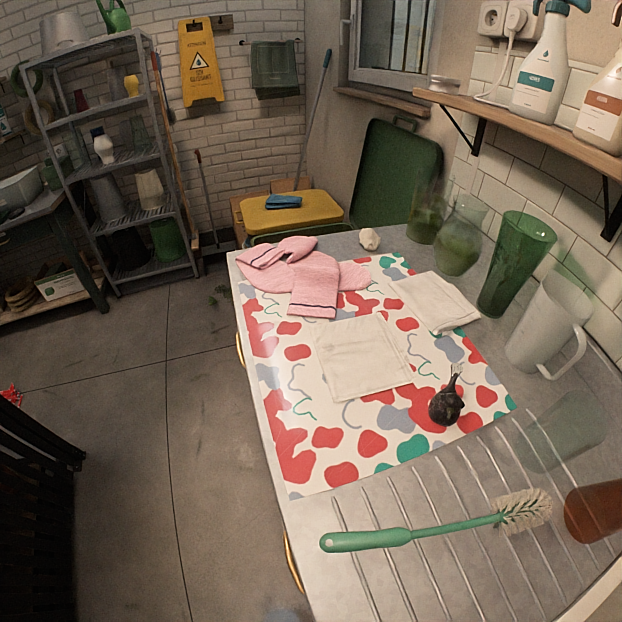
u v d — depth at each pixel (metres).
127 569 0.854
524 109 0.359
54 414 1.311
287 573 0.909
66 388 1.433
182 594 0.819
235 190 2.145
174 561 0.908
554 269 0.524
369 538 0.303
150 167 1.651
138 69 1.300
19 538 0.602
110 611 0.719
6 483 0.650
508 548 0.294
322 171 1.841
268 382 0.491
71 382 1.464
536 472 0.364
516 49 0.413
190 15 1.168
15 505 0.650
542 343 0.541
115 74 1.148
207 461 1.221
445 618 0.244
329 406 0.461
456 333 0.561
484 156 0.623
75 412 1.335
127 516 1.010
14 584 0.489
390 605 0.264
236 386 1.497
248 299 0.629
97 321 1.810
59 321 1.810
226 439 1.299
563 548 0.275
